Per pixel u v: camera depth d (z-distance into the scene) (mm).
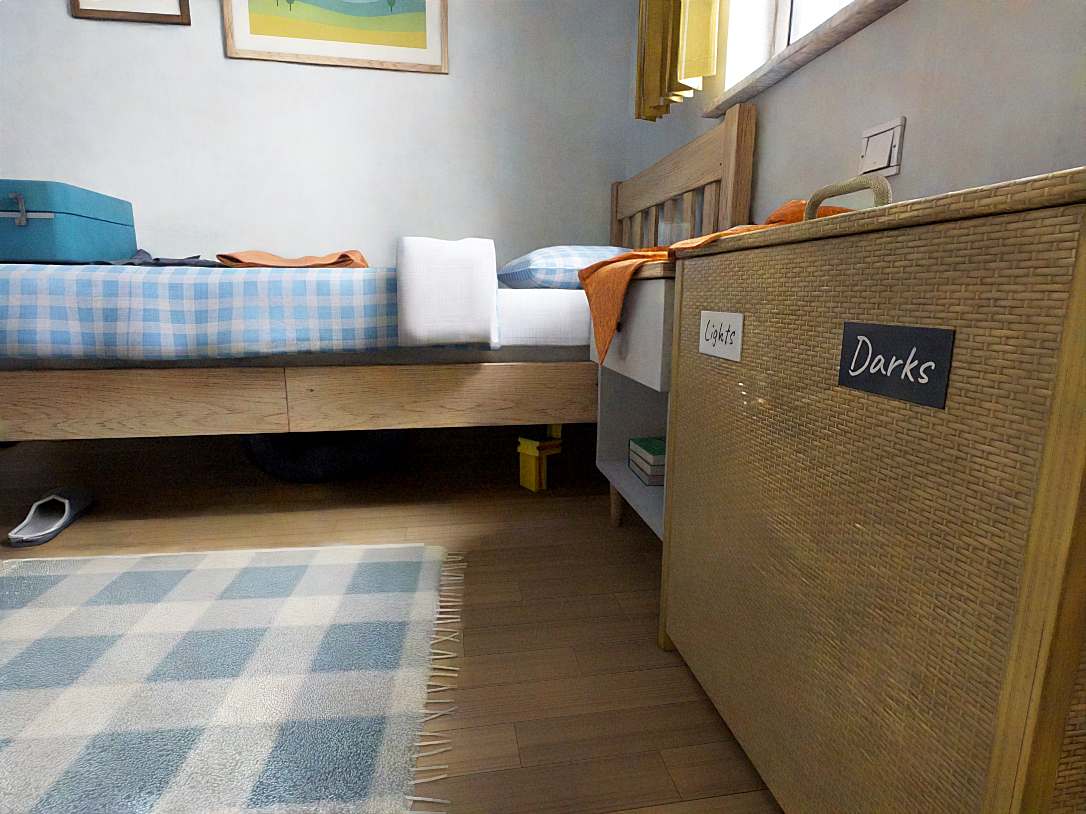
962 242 347
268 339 1136
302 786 609
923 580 382
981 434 338
